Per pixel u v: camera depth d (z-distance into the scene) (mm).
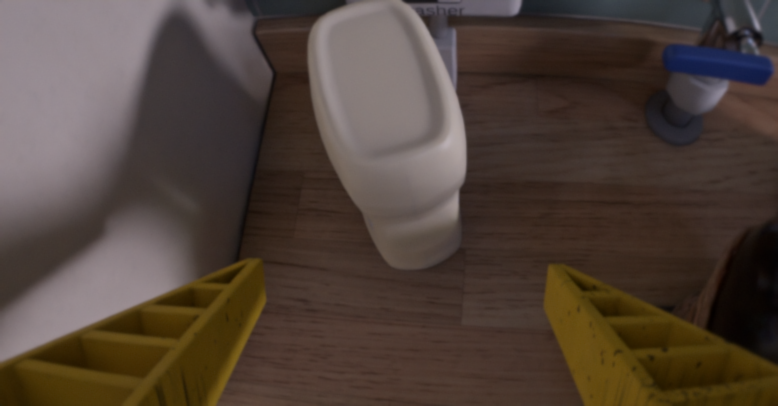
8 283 133
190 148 244
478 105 307
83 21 158
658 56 268
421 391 255
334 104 151
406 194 150
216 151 271
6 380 77
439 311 268
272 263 292
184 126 236
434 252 220
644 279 256
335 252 289
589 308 107
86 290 172
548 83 305
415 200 155
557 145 290
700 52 181
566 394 243
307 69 331
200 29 242
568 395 242
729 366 83
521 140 295
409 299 273
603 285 120
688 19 248
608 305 114
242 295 124
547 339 254
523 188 284
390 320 271
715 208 261
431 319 267
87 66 164
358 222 293
